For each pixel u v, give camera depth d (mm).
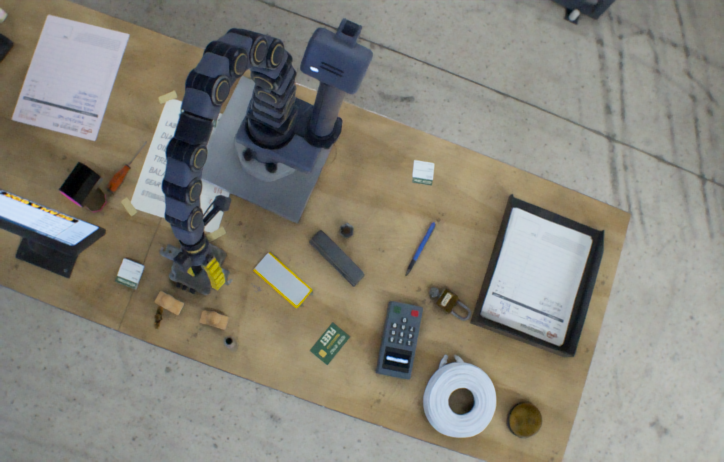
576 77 3110
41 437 2607
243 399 2727
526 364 1913
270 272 1861
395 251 1915
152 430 2666
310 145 1722
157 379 2697
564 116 3073
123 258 1823
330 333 1860
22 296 2678
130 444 2647
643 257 3021
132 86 1894
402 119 2978
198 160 1241
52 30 1889
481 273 1936
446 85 3025
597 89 3114
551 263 1958
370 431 2768
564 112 3076
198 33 2925
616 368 2931
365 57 1216
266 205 1873
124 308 1804
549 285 1948
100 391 2663
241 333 1833
